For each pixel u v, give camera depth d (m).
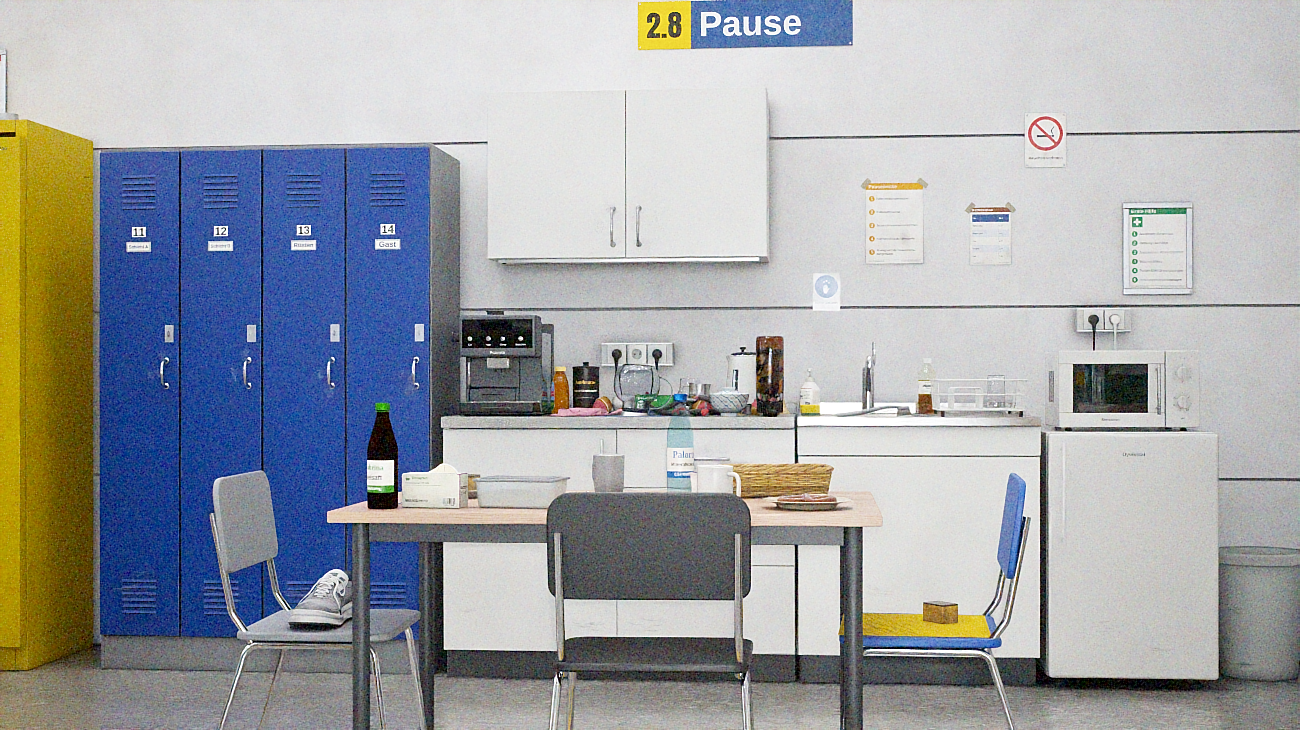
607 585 3.401
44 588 6.082
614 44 6.336
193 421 5.944
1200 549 5.517
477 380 5.941
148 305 5.961
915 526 5.617
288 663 5.928
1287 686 5.607
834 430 5.645
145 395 5.961
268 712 4.253
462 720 5.086
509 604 5.756
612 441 5.724
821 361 6.257
